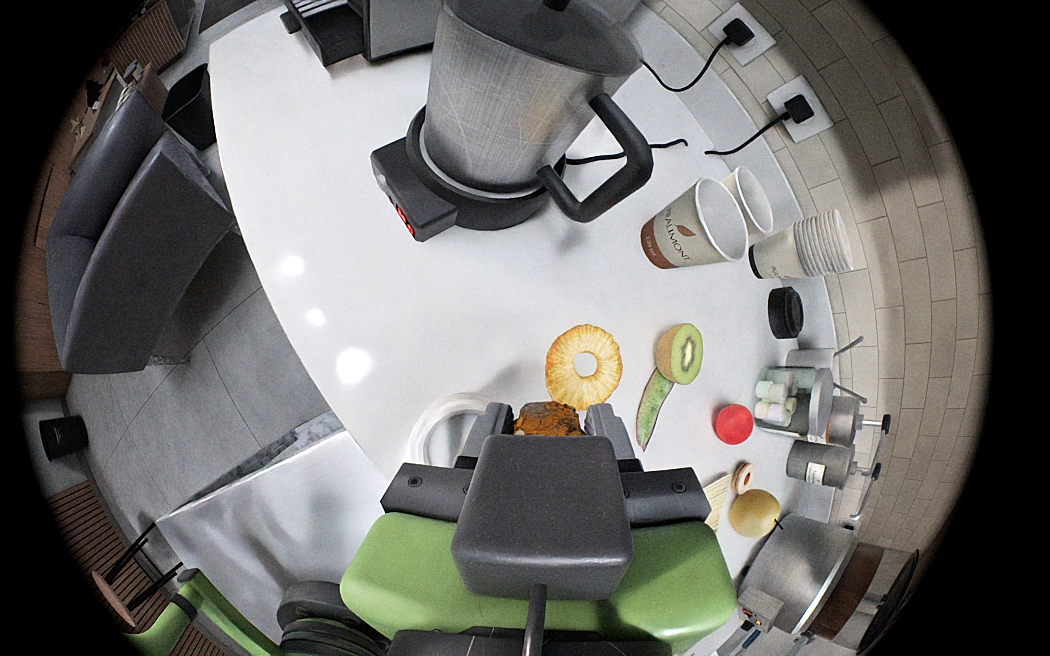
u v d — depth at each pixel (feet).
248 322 3.008
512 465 0.197
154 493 2.056
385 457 0.682
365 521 0.933
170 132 1.486
